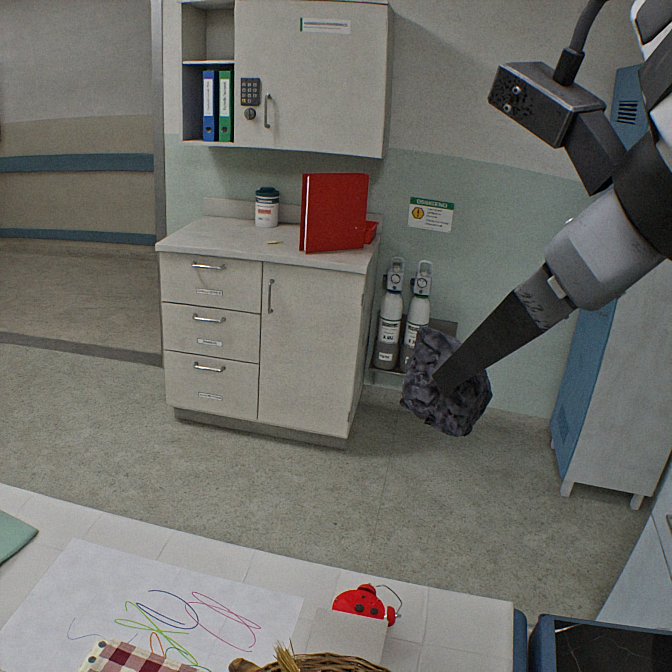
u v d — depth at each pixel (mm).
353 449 2751
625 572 1456
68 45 4362
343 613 783
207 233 2567
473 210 2446
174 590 950
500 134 2225
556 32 1888
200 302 2525
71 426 2912
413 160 2429
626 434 2153
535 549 2150
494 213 2416
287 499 2446
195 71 2388
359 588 901
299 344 2470
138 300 4386
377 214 2596
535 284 240
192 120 2478
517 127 2179
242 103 2233
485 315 2669
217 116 2378
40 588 945
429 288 2563
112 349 3657
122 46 4249
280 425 2726
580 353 2338
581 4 1794
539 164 2224
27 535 1037
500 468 2614
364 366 2911
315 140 2232
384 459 2683
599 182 212
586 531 2219
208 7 2252
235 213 2819
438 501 2423
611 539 2164
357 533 2267
